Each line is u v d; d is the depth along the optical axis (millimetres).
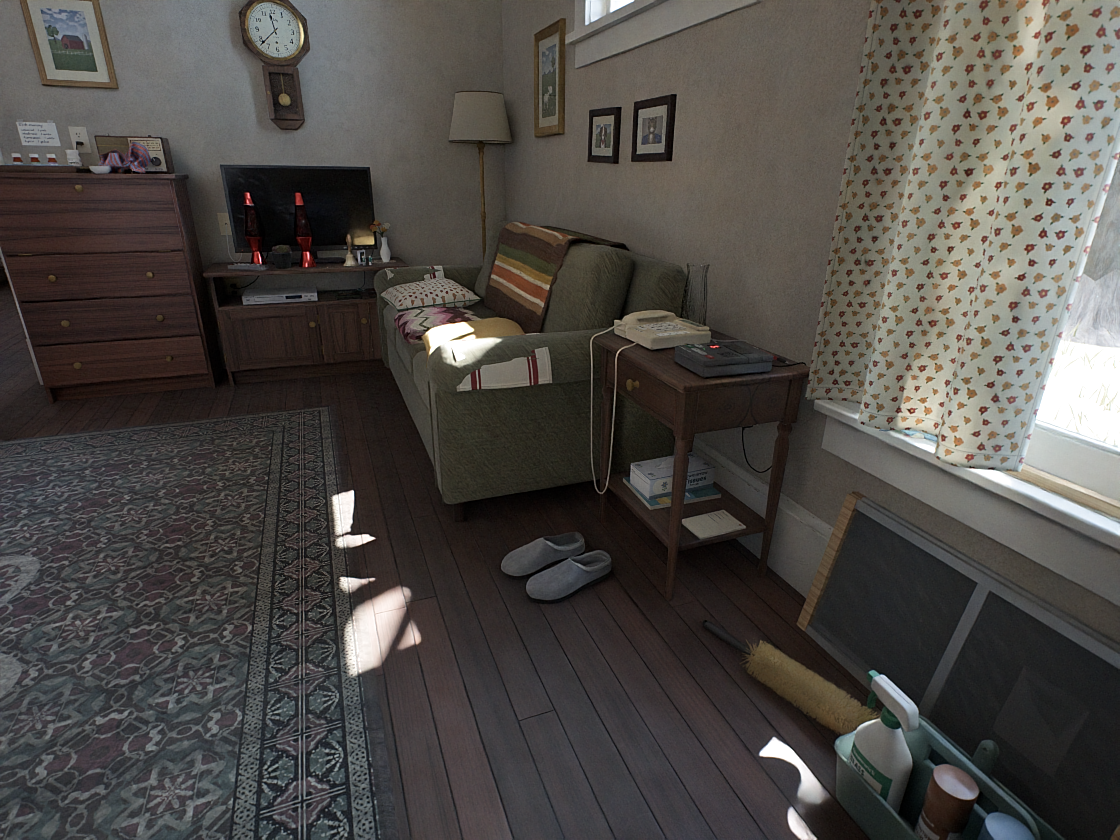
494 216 3859
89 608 1612
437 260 3826
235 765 1193
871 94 1193
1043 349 1021
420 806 1127
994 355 1033
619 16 2181
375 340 3453
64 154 3005
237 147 3249
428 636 1540
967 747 1196
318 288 3634
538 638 1538
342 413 2949
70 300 2896
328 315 3319
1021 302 996
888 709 1037
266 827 1081
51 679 1387
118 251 2880
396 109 3456
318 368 3456
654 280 2000
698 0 1810
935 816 952
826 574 1520
